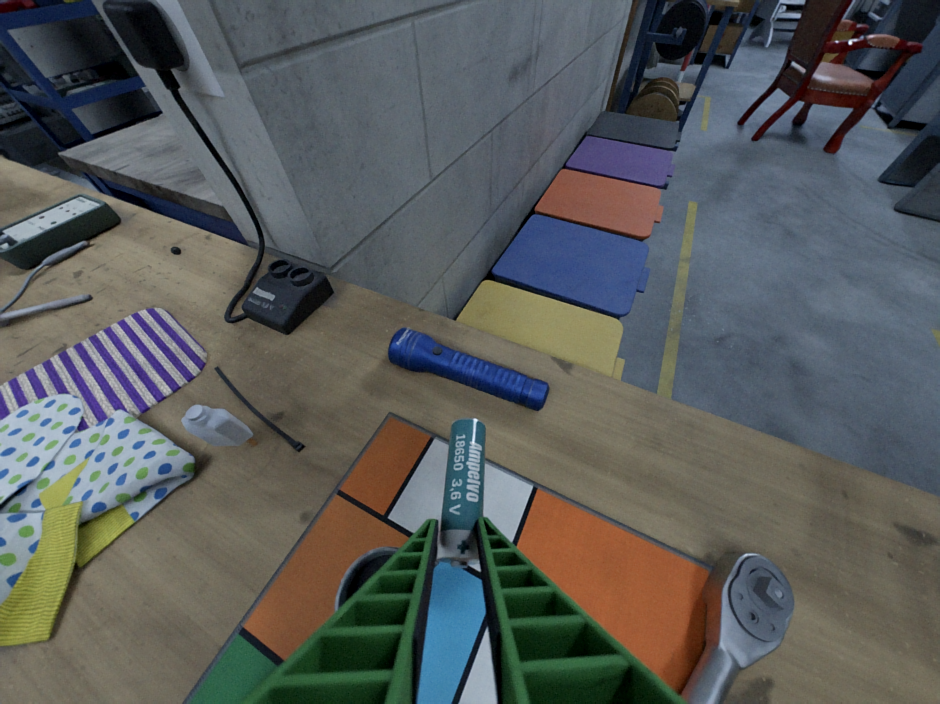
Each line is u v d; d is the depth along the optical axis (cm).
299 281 34.9
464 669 19.2
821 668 19.3
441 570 22.2
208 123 31.3
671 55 169.9
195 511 24.7
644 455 27.3
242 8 24.2
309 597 21.3
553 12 76.0
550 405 30.1
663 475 26.3
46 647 19.9
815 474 26.3
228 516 24.5
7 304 37.6
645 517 24.4
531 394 28.0
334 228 39.6
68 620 20.7
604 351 69.5
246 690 18.6
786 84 244.5
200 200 52.6
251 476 26.3
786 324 142.1
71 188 54.9
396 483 25.6
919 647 19.8
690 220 190.9
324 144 34.5
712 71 381.7
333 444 27.9
